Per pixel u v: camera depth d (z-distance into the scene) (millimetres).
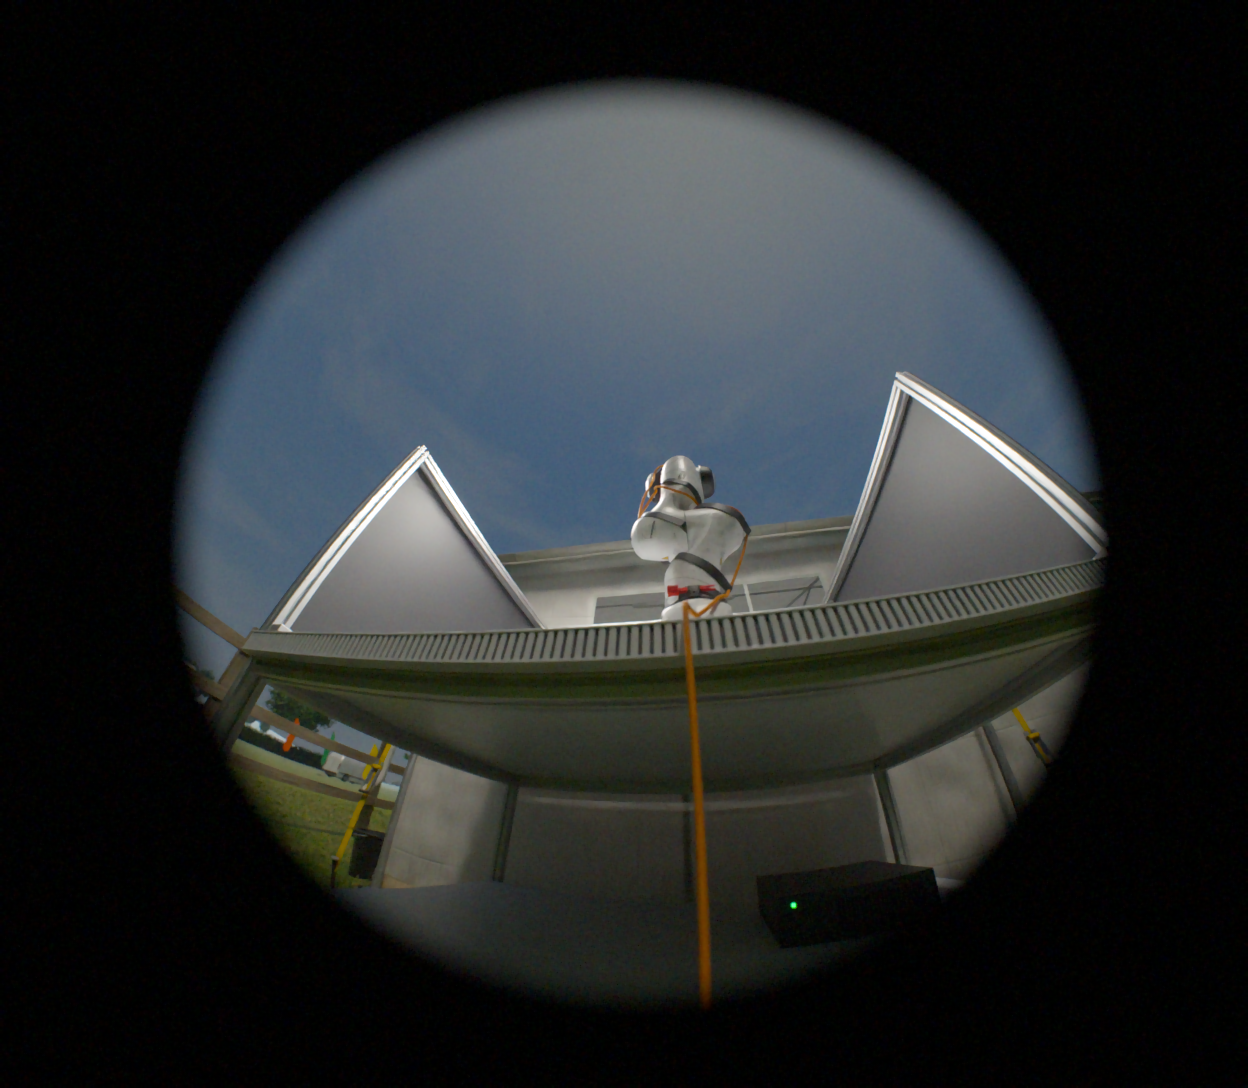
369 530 844
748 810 1176
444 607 1132
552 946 481
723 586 587
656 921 691
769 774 1119
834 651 313
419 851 1182
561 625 2032
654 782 1218
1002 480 556
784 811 1142
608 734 629
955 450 690
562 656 345
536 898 847
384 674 416
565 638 360
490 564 1439
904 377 790
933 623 281
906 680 314
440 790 1396
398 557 946
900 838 877
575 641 355
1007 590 283
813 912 487
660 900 990
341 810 3499
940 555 798
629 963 428
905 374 810
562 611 2111
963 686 487
